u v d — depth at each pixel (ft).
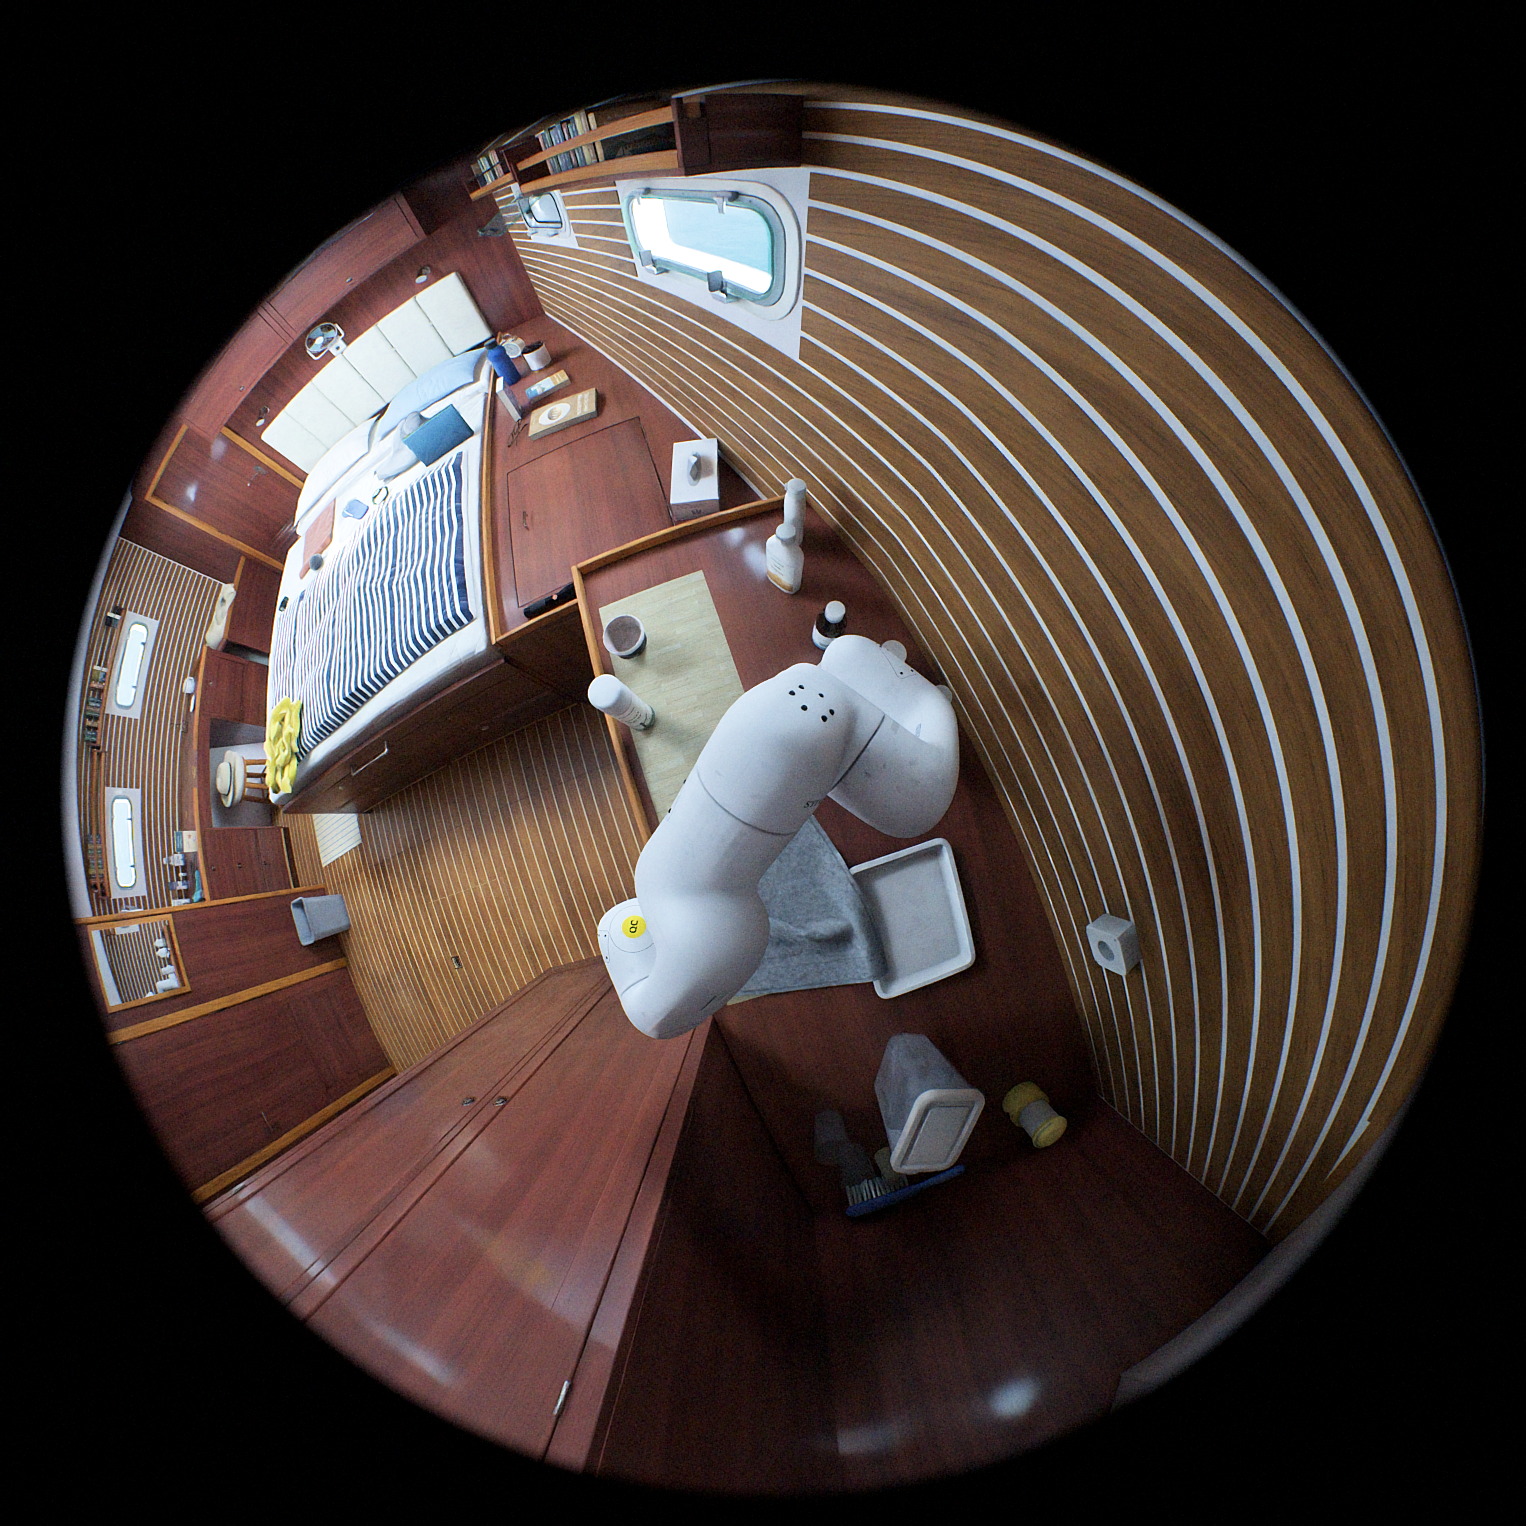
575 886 4.991
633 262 1.315
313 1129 2.387
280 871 4.461
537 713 4.608
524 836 5.010
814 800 0.792
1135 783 1.253
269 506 2.817
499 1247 0.652
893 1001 2.371
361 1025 4.612
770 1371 0.566
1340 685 0.331
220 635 2.978
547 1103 1.674
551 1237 0.750
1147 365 0.370
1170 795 1.089
